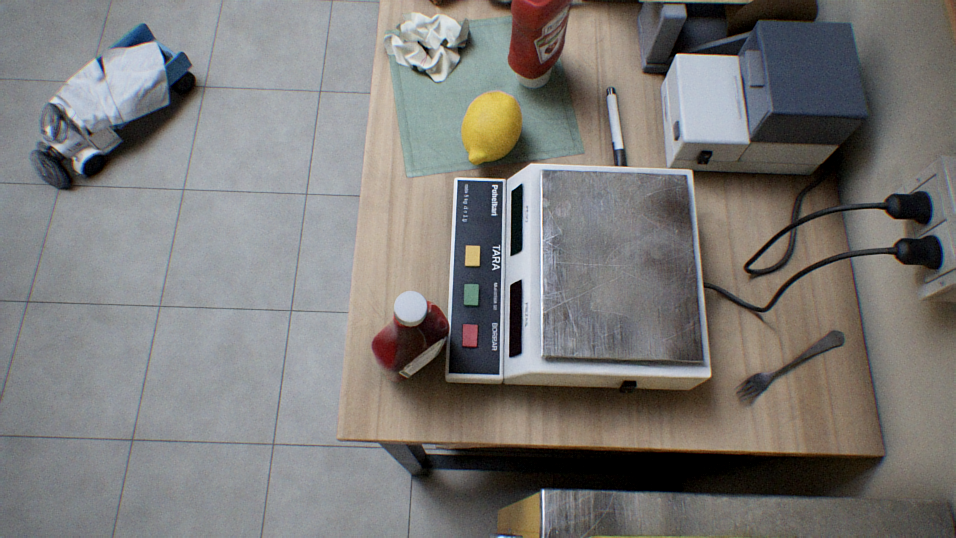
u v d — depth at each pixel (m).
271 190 1.802
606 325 0.702
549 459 1.423
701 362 0.703
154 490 1.530
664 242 0.737
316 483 1.544
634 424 0.758
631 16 0.960
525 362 0.706
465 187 0.812
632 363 0.701
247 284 1.708
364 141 1.862
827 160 0.886
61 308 1.673
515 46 0.836
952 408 0.655
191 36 1.971
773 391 0.776
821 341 0.796
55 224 1.752
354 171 1.829
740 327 0.802
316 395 1.614
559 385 0.753
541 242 0.734
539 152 0.877
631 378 0.708
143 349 1.642
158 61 1.779
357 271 0.814
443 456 1.419
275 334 1.664
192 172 1.815
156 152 1.833
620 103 0.908
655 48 0.883
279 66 1.942
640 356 0.692
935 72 0.696
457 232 0.791
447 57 0.906
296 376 1.629
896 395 0.741
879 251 0.625
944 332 0.670
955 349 0.654
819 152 0.819
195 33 1.975
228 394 1.610
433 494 1.542
